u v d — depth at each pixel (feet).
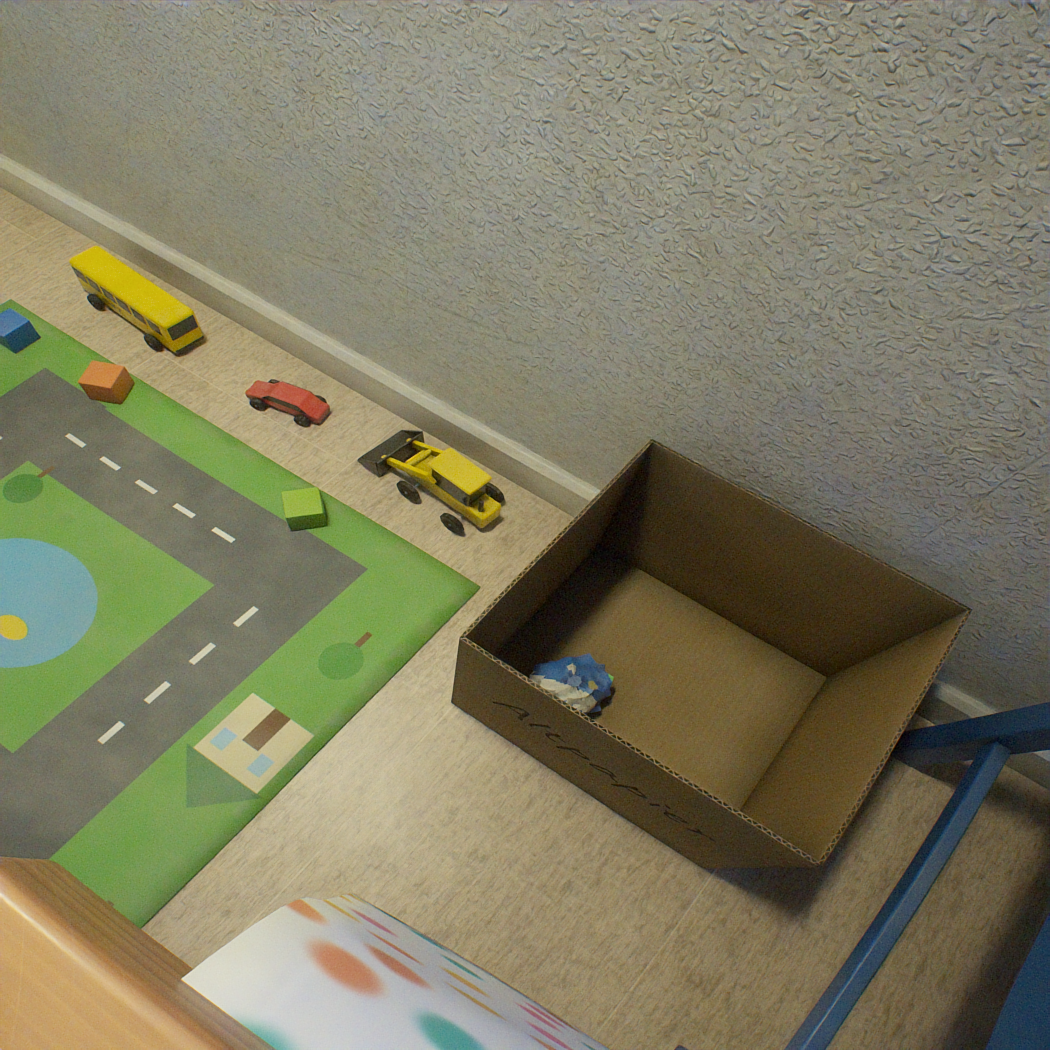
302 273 2.972
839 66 1.355
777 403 2.104
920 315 1.665
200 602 2.864
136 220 3.412
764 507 2.310
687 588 2.992
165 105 2.596
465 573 3.030
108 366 3.201
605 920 2.468
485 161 2.010
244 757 2.607
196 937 2.333
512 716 2.375
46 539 2.934
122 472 3.106
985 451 1.849
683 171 1.711
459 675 2.335
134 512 3.023
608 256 2.028
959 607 2.176
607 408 2.548
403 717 2.732
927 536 2.190
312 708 2.707
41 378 3.297
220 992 0.344
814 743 2.487
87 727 2.608
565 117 1.770
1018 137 1.278
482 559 3.067
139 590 2.867
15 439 3.138
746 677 2.905
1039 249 1.411
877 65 1.317
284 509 2.943
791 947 2.467
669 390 2.306
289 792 2.578
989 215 1.417
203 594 2.880
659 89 1.589
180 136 2.697
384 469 3.185
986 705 2.684
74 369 3.335
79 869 2.383
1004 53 1.187
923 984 2.430
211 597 2.877
